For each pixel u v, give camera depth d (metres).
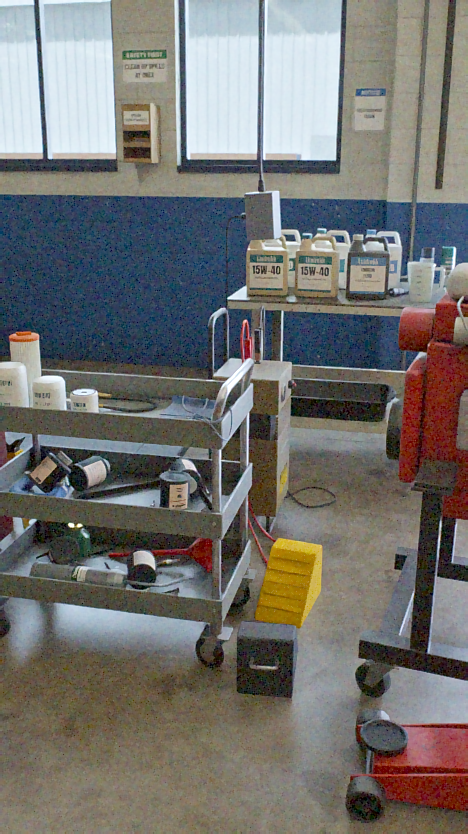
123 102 5.385
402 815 1.850
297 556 2.694
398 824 1.825
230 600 2.400
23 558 2.669
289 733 2.117
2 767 1.990
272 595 2.657
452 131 4.758
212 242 5.531
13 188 5.737
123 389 2.597
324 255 3.610
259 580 2.890
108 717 2.174
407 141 4.830
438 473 2.044
